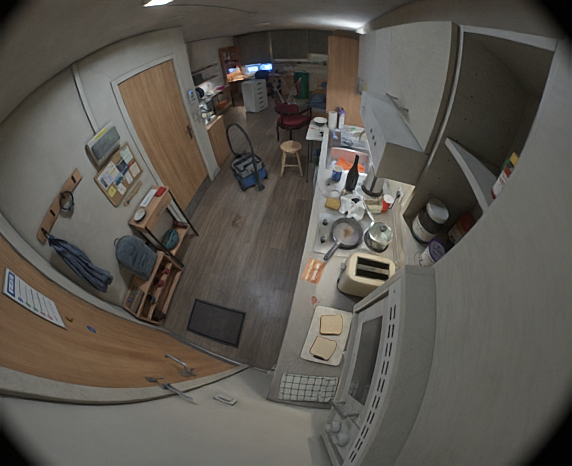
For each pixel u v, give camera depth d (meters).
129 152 1.258
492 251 0.121
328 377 0.690
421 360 0.186
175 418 0.233
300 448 0.225
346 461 0.109
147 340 0.869
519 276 0.059
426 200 0.439
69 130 0.535
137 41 0.675
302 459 0.167
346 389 0.367
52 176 0.498
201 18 0.996
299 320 0.884
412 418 0.118
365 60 0.899
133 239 1.309
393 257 1.030
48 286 0.310
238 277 1.983
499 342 0.055
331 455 0.166
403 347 0.209
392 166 0.420
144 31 0.628
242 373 1.092
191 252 2.185
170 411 0.257
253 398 0.622
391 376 0.194
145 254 1.434
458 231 0.391
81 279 0.856
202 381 0.614
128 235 1.357
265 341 1.586
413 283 0.269
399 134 0.398
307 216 2.383
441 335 0.186
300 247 2.145
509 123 0.112
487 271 0.125
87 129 0.715
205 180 2.708
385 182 1.400
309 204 2.491
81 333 0.308
